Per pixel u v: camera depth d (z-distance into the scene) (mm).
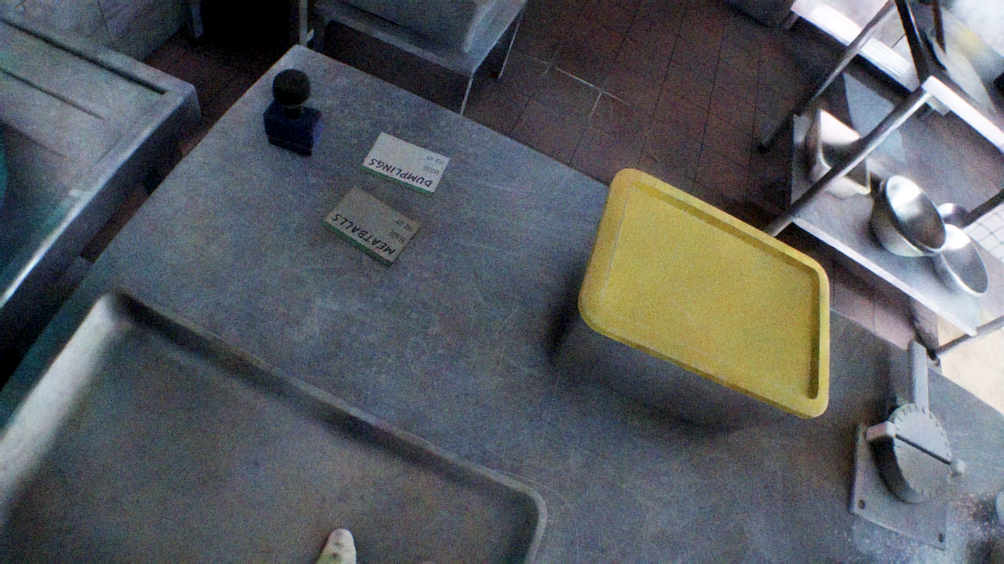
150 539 312
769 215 1839
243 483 348
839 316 582
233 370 371
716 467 455
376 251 455
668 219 419
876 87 2630
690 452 455
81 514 303
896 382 565
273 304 411
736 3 2404
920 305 1902
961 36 1280
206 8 1566
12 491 291
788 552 437
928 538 477
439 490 385
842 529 461
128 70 443
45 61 428
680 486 439
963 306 1638
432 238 477
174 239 409
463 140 537
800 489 468
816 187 1436
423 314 444
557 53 1903
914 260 1651
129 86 443
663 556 408
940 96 1054
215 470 346
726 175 1863
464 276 470
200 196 432
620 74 1949
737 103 2095
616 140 1776
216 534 328
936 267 1636
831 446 499
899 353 588
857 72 2632
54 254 367
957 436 560
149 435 341
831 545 451
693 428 466
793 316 413
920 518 485
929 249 1474
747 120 2061
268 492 350
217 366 372
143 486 325
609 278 378
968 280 1666
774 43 2455
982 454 561
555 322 475
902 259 1628
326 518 354
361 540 354
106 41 1235
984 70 1215
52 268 371
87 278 373
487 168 529
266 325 402
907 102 1134
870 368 562
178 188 429
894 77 2491
